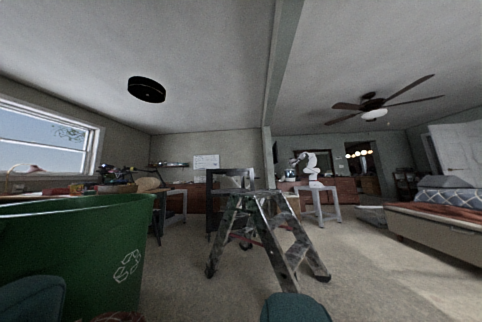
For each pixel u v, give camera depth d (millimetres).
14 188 1481
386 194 3427
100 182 2308
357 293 784
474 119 2457
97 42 1131
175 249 1324
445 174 2265
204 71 1468
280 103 2155
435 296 753
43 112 1733
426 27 1080
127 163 2821
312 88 1803
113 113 2340
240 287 848
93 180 2211
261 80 1628
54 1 867
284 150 3798
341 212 2466
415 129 3356
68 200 838
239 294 798
